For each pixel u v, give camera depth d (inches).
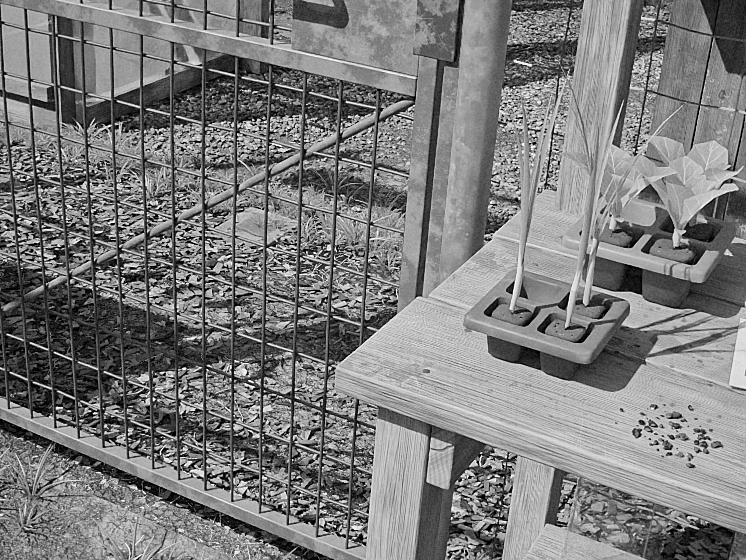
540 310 37.81
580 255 35.58
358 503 78.96
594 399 36.17
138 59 143.40
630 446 34.01
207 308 101.21
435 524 40.32
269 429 85.59
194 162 131.36
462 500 80.03
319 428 86.35
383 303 104.44
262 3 156.67
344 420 87.49
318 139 139.94
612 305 38.45
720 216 110.81
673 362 38.50
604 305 38.78
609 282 42.61
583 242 35.27
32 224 114.77
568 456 33.96
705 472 33.07
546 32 191.53
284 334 97.75
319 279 108.02
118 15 61.67
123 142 132.27
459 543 75.48
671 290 41.49
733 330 40.74
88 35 150.98
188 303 101.79
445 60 52.27
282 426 86.12
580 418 35.17
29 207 116.91
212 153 133.78
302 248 112.92
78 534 74.37
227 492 72.30
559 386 36.72
